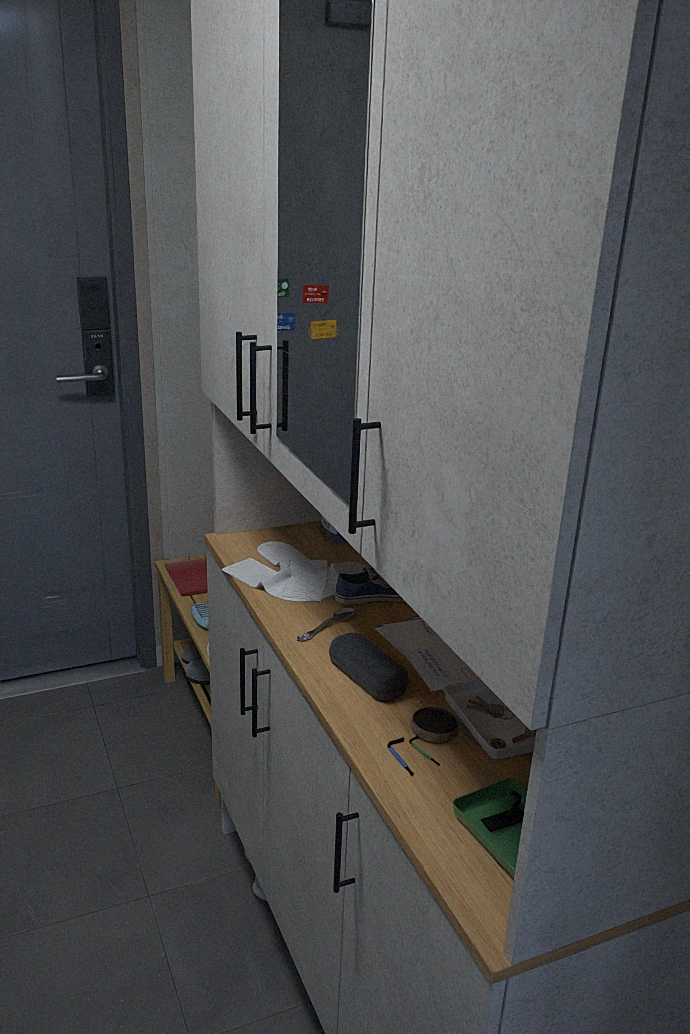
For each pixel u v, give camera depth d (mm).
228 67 1428
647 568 837
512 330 803
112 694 2862
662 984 1151
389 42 940
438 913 1113
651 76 640
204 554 2920
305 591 1754
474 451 890
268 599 1730
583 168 688
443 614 996
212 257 1652
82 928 2048
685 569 858
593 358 718
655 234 693
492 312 829
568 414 745
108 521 2816
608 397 738
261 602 1718
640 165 664
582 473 761
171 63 2323
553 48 702
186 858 2249
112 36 2243
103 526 2816
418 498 1015
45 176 2370
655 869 1040
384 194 995
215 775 2228
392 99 950
